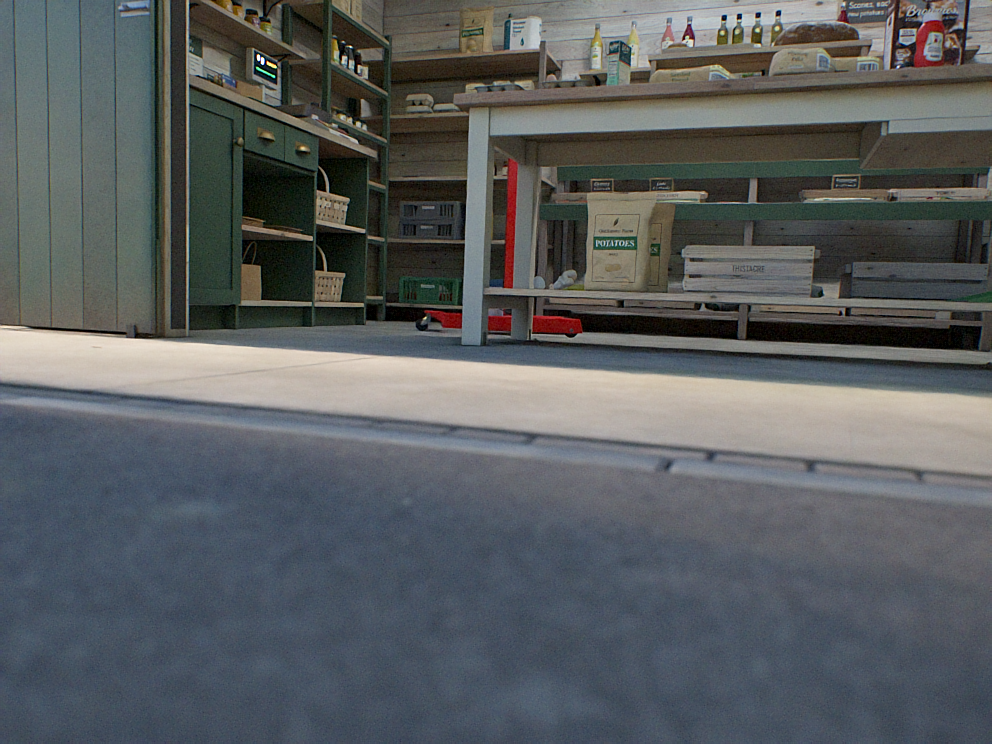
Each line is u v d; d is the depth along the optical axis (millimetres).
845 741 289
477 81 5120
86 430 851
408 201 4932
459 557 477
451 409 1082
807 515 607
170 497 590
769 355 2708
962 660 362
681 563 481
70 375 1320
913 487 725
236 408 1059
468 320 2634
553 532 536
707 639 372
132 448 765
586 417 1054
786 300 2311
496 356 2160
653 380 1623
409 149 5311
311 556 469
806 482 729
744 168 4263
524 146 3071
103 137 2339
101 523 519
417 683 319
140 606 387
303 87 4467
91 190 2368
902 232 4375
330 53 4175
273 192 3654
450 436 908
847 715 308
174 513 548
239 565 449
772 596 432
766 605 418
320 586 421
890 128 2193
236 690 309
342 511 569
